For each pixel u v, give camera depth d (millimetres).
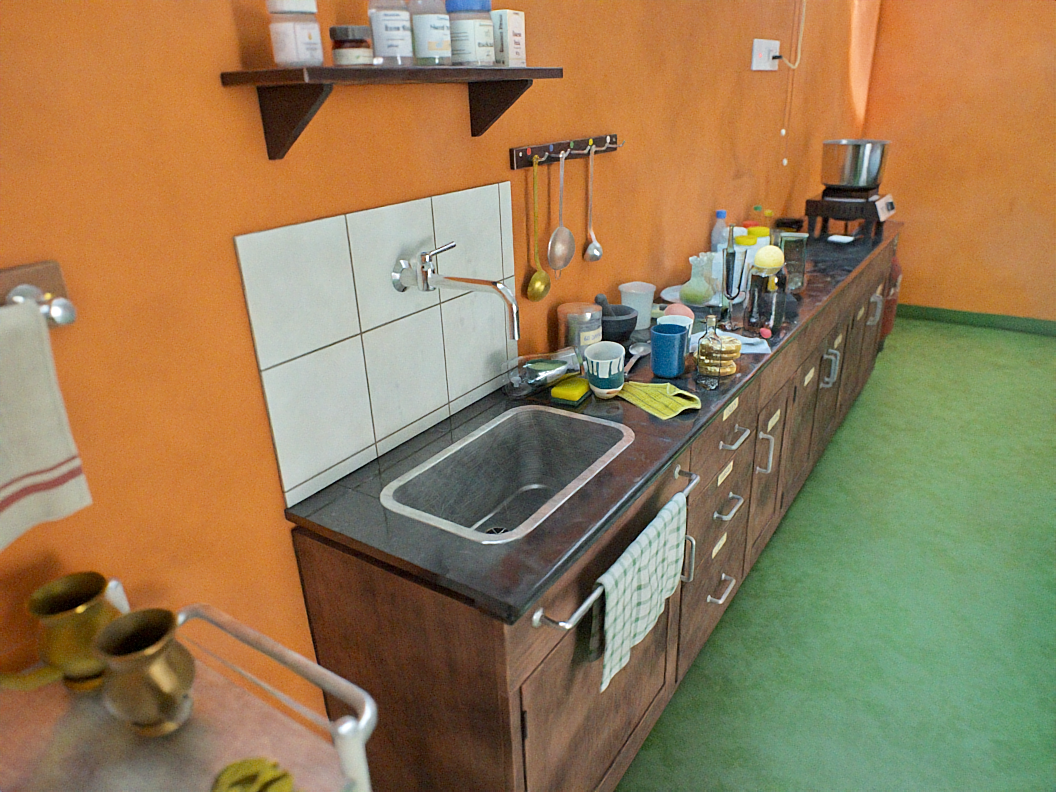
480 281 1141
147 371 903
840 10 3282
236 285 984
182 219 902
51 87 756
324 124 1053
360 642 1148
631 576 1120
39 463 718
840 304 2419
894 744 1600
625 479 1177
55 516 739
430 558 995
